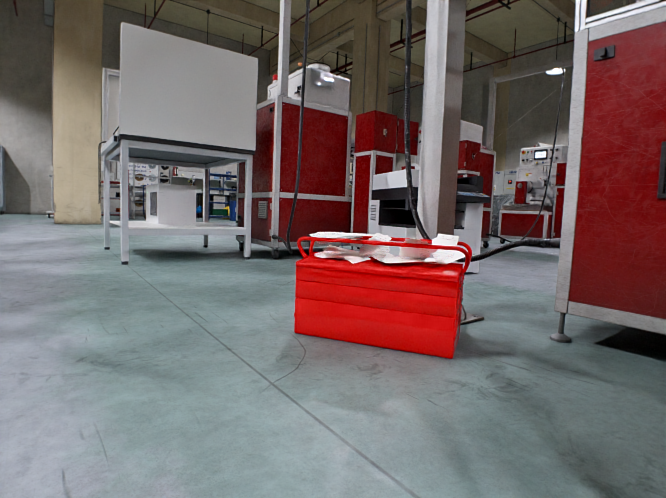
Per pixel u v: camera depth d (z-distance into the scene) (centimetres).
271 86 338.9
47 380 77.8
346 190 323.9
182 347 101.2
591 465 57.1
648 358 104.4
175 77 241.9
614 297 105.9
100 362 88.7
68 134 647.1
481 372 92.5
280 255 319.1
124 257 236.1
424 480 53.4
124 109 226.7
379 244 108.1
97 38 656.8
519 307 162.9
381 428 66.6
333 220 319.1
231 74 263.1
